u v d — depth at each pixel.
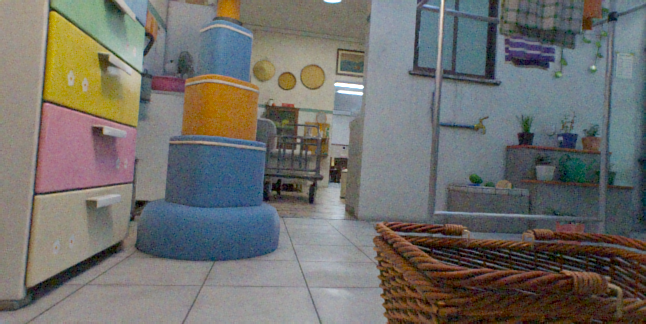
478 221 2.417
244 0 5.979
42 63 0.811
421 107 2.738
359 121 3.004
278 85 7.112
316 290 1.045
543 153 2.701
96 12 1.000
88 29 0.963
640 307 0.384
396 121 2.702
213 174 1.371
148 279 1.043
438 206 2.749
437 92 1.303
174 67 2.968
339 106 15.238
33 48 0.806
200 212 1.304
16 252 0.795
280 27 7.038
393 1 2.714
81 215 0.994
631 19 3.066
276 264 1.297
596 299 0.387
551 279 0.378
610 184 2.628
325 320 0.839
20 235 0.796
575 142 2.777
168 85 2.488
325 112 7.258
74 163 0.938
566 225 2.101
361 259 1.455
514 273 0.381
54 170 0.853
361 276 1.215
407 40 2.727
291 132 7.121
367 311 0.910
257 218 1.398
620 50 3.045
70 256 0.953
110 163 1.155
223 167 1.394
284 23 6.829
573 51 2.970
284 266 1.278
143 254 1.311
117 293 0.922
